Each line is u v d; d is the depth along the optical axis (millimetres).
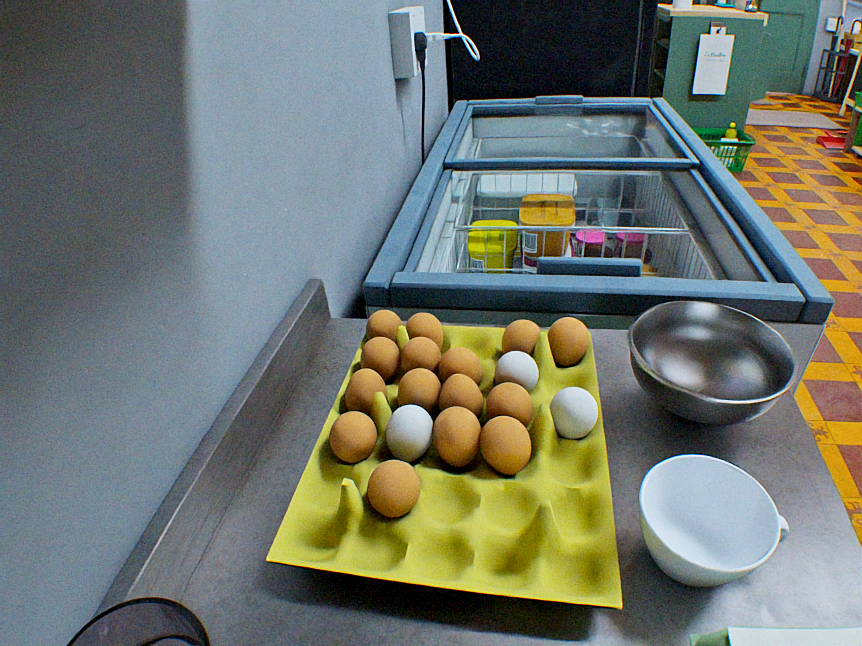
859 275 2117
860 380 1610
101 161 306
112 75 307
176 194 382
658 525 381
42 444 273
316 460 443
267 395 507
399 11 934
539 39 1491
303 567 365
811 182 2980
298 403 543
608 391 518
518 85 1585
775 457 431
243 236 482
